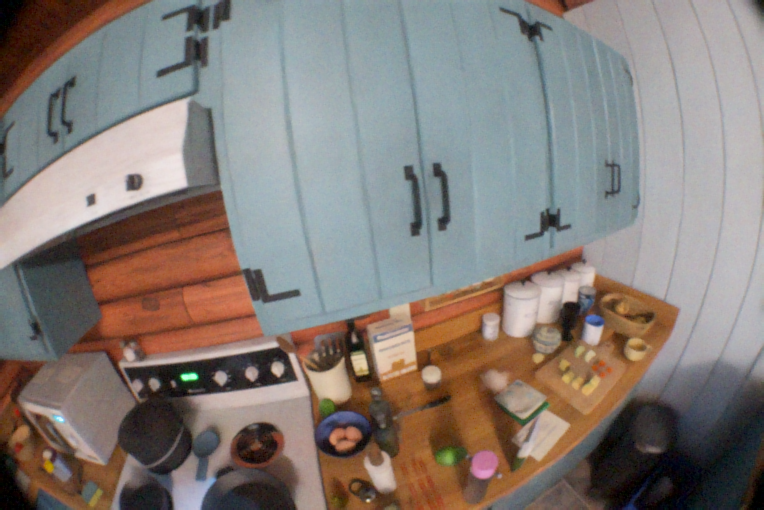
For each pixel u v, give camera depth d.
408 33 0.397
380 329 0.801
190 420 0.639
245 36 0.314
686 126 0.502
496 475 0.444
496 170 0.527
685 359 0.599
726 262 0.426
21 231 0.138
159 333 0.687
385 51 0.396
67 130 0.212
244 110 0.355
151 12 0.220
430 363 0.897
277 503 0.401
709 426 0.352
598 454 0.911
